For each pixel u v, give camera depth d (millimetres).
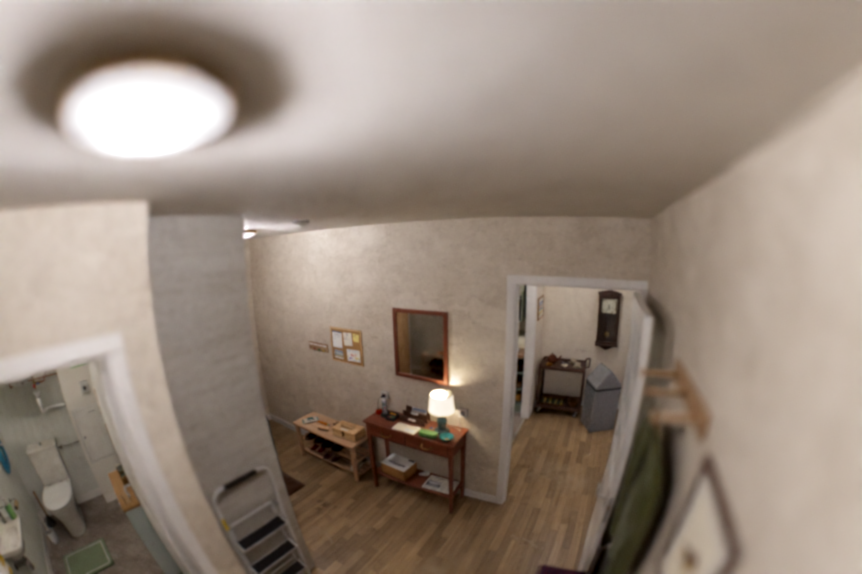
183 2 130
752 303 480
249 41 217
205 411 1305
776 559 187
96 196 548
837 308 207
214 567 894
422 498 2807
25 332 404
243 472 1471
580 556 1922
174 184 667
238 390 1494
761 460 339
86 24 87
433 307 2706
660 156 587
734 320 571
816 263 256
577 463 3195
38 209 419
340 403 3401
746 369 479
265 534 1433
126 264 733
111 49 135
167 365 1137
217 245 1362
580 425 4004
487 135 579
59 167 297
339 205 1495
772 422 337
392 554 2086
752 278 482
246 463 1498
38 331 447
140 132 247
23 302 399
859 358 155
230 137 458
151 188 644
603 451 3343
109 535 1377
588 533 1988
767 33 126
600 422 3755
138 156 412
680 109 347
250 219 1701
